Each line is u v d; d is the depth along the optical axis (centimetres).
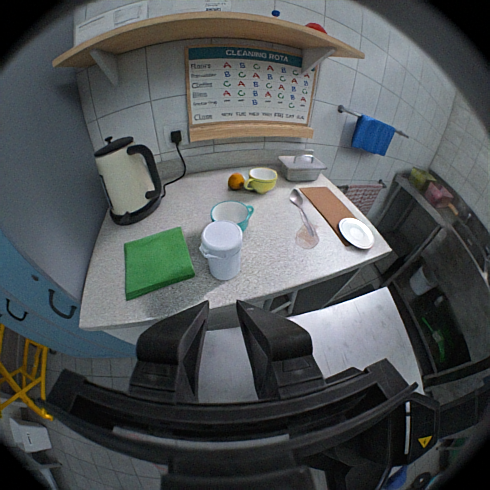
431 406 5.8
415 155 81.7
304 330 7.2
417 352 88.9
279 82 42.5
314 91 47.2
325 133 63.3
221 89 41.4
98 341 54.7
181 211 48.4
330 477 9.8
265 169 53.9
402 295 106.3
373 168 85.5
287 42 28.4
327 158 74.4
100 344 58.8
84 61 13.9
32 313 27.1
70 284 28.2
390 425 8.3
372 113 55.8
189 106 43.3
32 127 11.7
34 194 17.4
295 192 53.4
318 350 27.3
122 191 38.1
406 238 133.0
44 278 21.1
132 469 35.9
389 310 31.3
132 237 41.8
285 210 49.9
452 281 59.0
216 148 59.3
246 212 40.7
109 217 47.0
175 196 53.1
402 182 88.8
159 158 55.1
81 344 55.1
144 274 34.5
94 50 11.2
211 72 35.9
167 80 34.8
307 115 54.3
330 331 29.5
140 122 42.4
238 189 55.9
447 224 60.1
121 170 34.8
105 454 37.0
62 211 27.6
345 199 56.5
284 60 35.7
